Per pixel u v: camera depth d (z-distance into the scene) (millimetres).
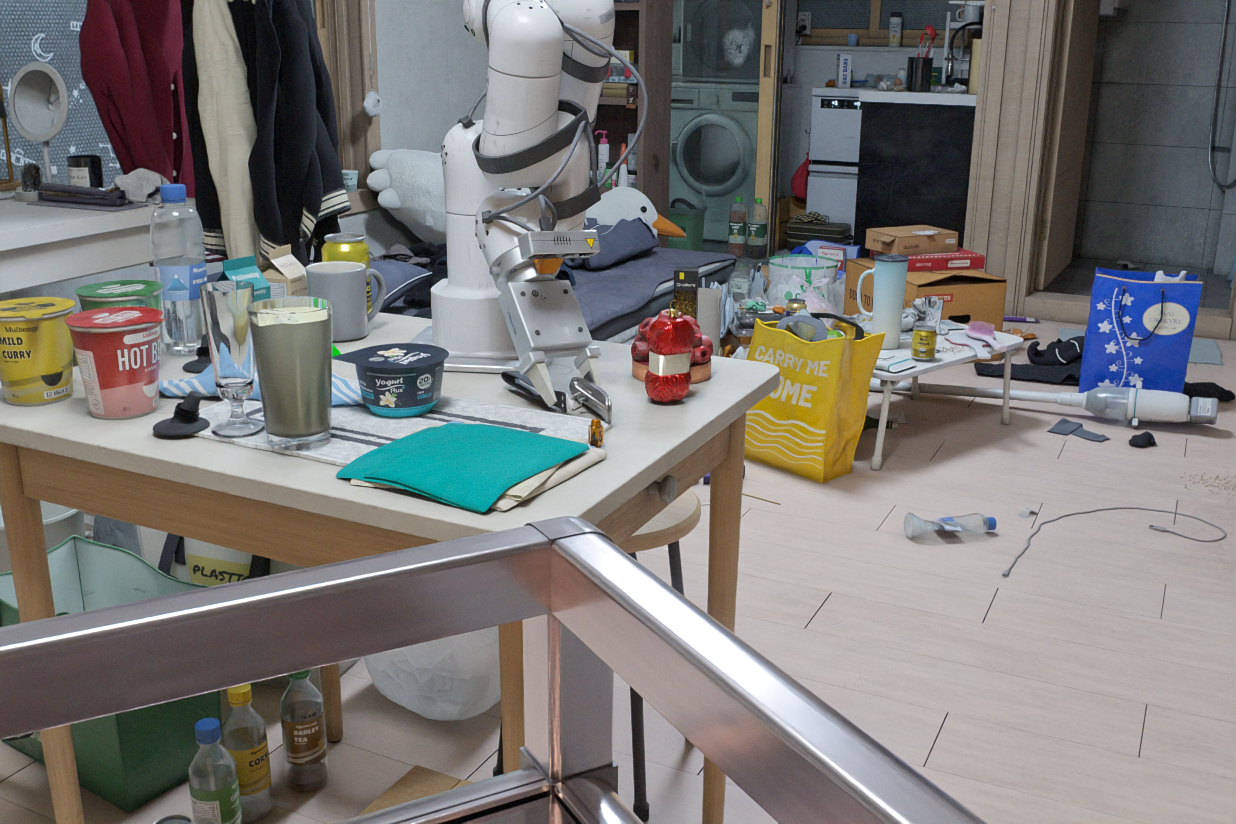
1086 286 5721
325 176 2692
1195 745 1999
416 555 391
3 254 2333
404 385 1269
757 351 3212
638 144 5287
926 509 2995
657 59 5281
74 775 1494
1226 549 2771
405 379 1266
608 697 433
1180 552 2754
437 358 1293
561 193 1383
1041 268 5107
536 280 1365
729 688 315
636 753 1782
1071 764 1948
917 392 3875
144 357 1283
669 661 341
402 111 4660
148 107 2761
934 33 5381
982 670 2238
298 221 2673
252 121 2601
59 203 2640
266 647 365
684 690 336
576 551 395
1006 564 2687
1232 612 2466
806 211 6528
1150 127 6108
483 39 1333
